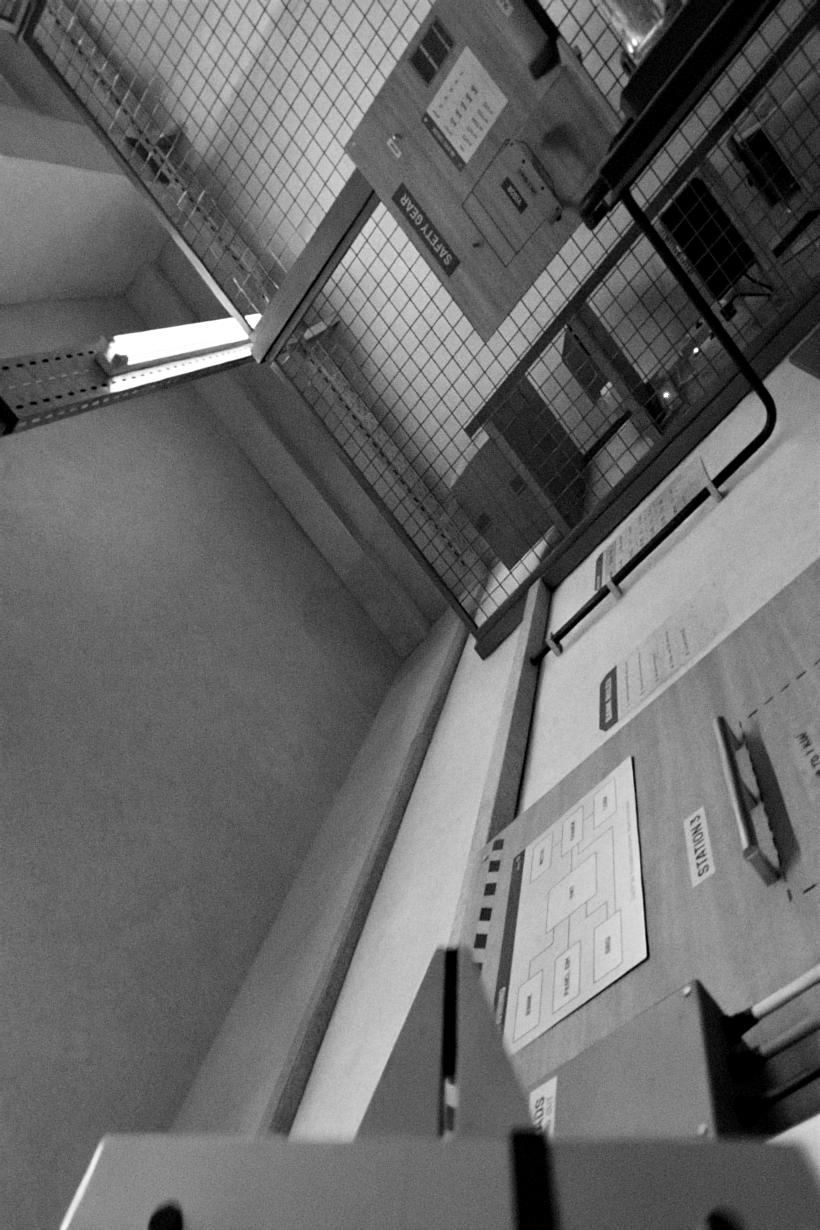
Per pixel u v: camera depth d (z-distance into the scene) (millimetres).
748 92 2041
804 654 884
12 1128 1686
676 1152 133
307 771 3072
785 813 729
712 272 2254
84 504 2919
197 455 3703
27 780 2146
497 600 3116
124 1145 145
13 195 2789
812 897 634
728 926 691
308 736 3196
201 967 2246
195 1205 133
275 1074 1594
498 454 2552
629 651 1559
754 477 1643
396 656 4134
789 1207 123
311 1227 128
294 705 3235
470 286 2233
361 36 3436
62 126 3087
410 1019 200
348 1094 1263
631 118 1312
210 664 2975
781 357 2068
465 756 2009
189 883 2369
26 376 1952
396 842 1998
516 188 2124
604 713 1447
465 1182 132
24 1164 1668
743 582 1338
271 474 4051
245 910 2475
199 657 2949
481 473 2587
